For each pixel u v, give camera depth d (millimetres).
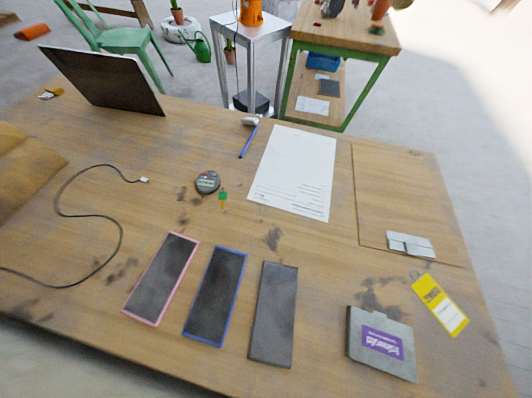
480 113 1917
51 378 229
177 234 352
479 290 335
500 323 938
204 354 270
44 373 233
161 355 267
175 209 388
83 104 549
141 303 291
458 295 329
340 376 265
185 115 547
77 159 442
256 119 536
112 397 229
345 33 923
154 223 369
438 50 2715
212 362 265
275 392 253
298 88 1620
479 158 1565
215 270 322
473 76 2342
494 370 277
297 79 1698
